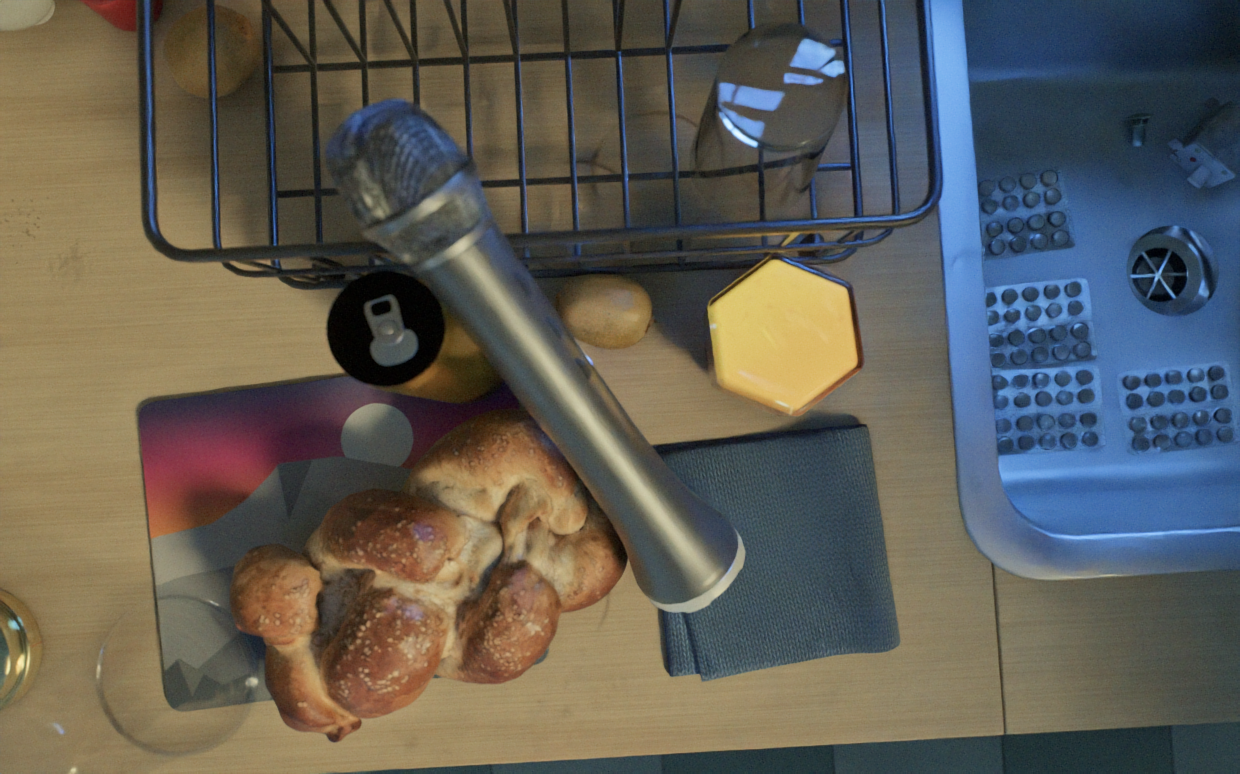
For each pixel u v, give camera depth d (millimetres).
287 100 457
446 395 373
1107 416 621
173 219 453
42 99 456
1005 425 615
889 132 382
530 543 394
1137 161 632
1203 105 634
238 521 442
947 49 459
